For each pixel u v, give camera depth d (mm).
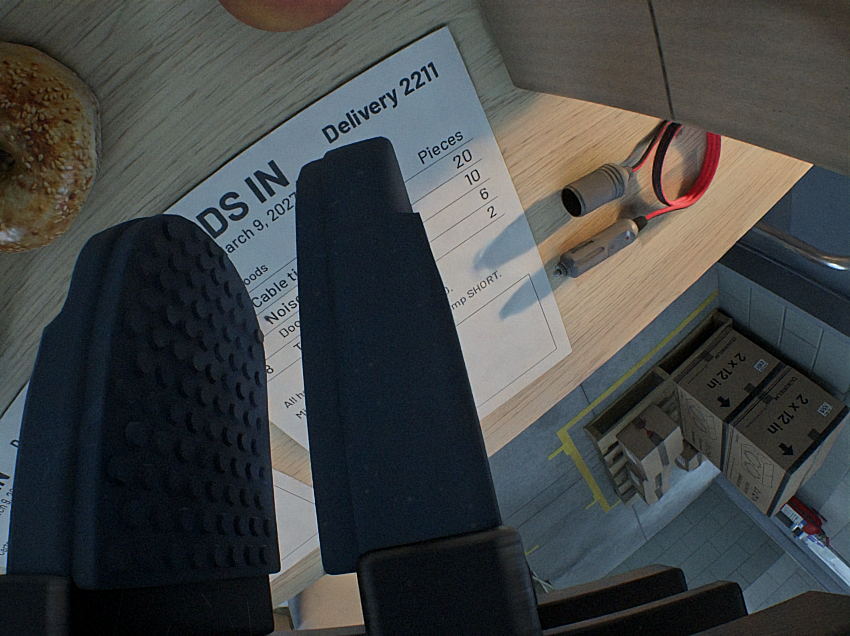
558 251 323
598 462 2603
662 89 149
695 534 4053
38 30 139
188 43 169
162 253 55
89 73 157
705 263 415
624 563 4248
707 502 4178
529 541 2821
